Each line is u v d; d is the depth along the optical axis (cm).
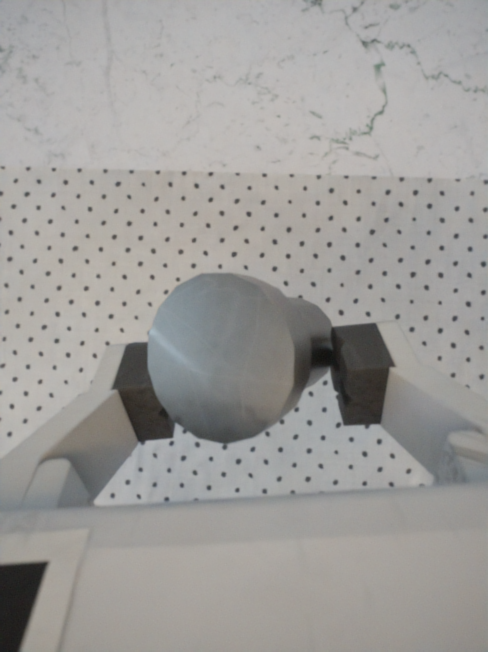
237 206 28.5
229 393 7.5
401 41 28.7
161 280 28.5
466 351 27.5
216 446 27.9
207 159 28.8
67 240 28.9
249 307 7.2
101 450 8.4
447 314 27.6
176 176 28.8
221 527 5.1
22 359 28.6
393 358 8.3
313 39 28.9
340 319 27.9
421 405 7.7
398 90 28.5
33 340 28.7
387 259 28.0
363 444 27.5
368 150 28.4
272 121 28.8
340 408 9.5
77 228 28.9
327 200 28.3
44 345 28.6
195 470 27.8
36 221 29.0
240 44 29.1
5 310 28.8
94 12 29.7
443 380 7.7
